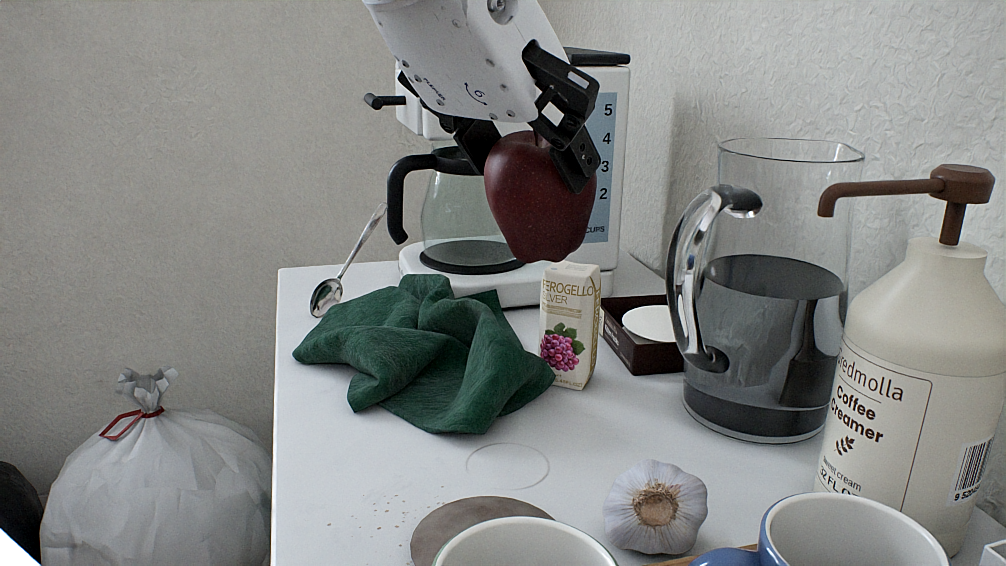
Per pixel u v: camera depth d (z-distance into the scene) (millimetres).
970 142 485
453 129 515
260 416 1649
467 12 389
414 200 1575
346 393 620
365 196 1546
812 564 343
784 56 669
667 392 628
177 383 1577
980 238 484
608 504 434
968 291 387
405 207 1575
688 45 831
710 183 810
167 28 1349
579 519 468
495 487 500
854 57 583
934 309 388
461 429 543
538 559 319
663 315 712
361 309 731
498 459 531
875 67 563
